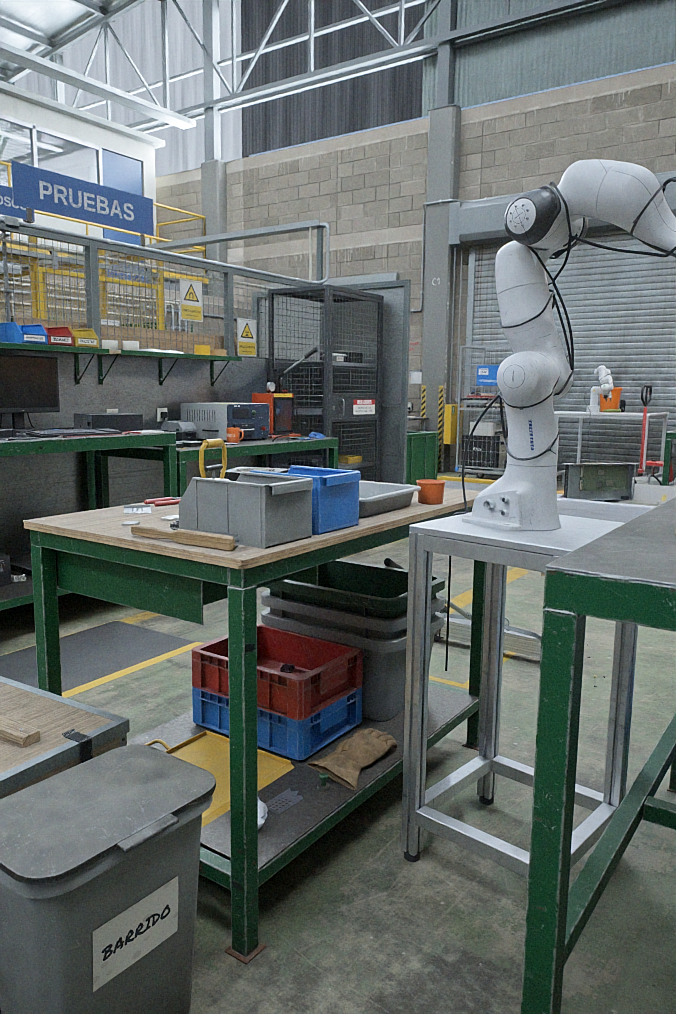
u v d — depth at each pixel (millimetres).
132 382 4611
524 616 3836
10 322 3763
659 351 8881
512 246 1632
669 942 1568
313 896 1699
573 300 9377
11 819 1092
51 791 1168
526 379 1565
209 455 4215
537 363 1571
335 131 11090
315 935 1578
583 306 9320
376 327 5972
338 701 2055
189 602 1542
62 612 3825
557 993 1181
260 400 5163
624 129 8870
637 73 8716
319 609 2216
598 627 3668
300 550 1510
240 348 5402
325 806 1749
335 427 6313
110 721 1529
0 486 3966
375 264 10992
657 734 2523
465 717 2308
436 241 10175
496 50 9597
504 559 1563
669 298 8752
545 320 1628
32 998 1067
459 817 2020
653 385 8964
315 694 1998
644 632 3598
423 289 10602
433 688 2450
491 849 1663
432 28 10056
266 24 11562
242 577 1388
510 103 9591
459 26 9841
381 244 10890
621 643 1777
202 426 4762
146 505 1955
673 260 8680
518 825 1985
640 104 8742
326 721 2016
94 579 1713
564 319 9469
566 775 1105
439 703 2333
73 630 3543
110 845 1057
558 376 1635
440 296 10238
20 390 3833
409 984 1450
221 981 1453
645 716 2663
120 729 1520
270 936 1573
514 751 2394
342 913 1645
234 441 4586
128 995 1152
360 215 11038
